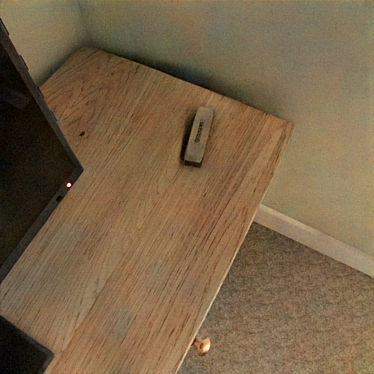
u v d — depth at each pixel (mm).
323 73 431
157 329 361
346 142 515
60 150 327
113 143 477
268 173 455
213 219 423
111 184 446
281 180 706
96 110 506
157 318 366
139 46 567
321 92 459
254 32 431
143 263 396
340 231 759
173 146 474
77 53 568
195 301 376
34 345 339
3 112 238
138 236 412
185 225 419
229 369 744
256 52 458
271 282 841
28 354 334
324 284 837
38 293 377
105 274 389
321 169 605
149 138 481
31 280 384
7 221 295
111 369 340
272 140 480
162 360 345
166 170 456
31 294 376
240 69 501
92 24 574
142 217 424
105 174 453
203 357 757
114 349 350
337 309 807
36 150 292
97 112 504
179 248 405
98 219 422
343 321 792
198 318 367
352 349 761
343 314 800
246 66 490
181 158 465
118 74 542
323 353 758
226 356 758
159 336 357
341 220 717
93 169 456
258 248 884
